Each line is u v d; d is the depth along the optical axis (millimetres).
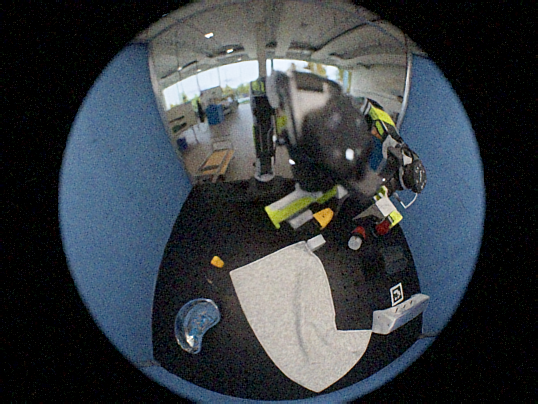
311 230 230
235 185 693
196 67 7412
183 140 3369
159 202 430
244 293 339
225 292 340
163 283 323
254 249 450
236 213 563
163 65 3424
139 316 147
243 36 2877
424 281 198
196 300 274
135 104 184
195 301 276
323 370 119
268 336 239
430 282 158
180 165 577
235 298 329
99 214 122
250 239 478
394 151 149
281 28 2217
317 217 240
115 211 193
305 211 200
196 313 273
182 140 3171
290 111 87
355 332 203
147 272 292
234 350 197
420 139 257
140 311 167
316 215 243
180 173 585
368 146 69
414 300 155
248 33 2601
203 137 3956
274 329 256
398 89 3668
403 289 248
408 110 262
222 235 489
